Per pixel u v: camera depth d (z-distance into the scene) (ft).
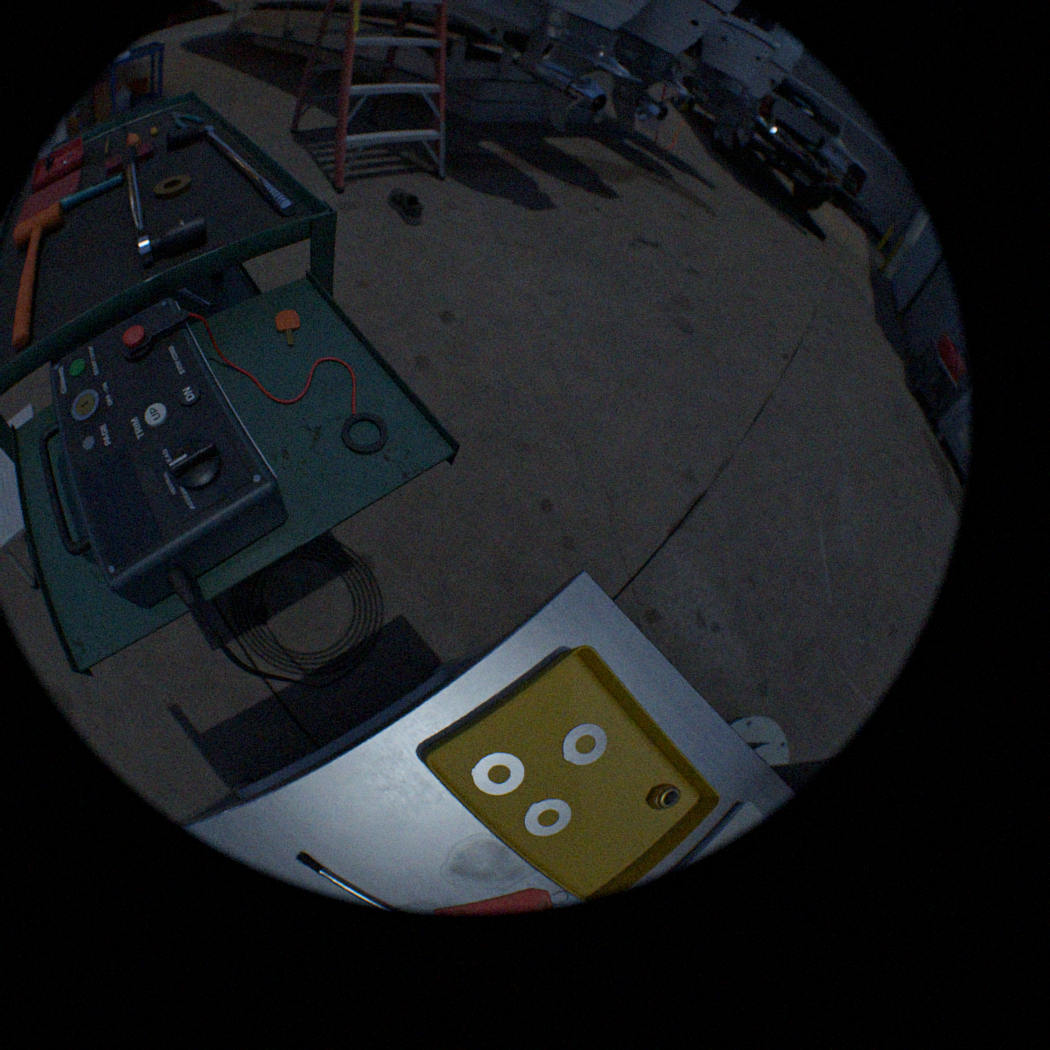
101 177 1.868
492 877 0.733
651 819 0.879
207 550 1.030
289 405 1.509
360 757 0.932
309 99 7.688
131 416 1.065
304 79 7.082
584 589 1.355
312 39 10.654
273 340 1.651
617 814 0.894
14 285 1.265
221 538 1.044
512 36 7.265
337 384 1.600
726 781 0.970
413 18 7.901
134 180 1.670
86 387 1.067
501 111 10.655
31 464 1.085
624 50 6.650
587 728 1.071
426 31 8.015
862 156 23.517
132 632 0.942
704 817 0.806
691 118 22.490
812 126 14.695
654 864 0.700
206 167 2.005
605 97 6.001
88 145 2.172
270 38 15.336
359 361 1.679
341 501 1.362
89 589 0.957
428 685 2.773
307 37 10.770
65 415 0.995
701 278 8.052
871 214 24.605
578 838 0.835
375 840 0.772
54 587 0.903
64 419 0.987
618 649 1.253
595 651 1.131
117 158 1.931
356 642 3.379
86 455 0.957
